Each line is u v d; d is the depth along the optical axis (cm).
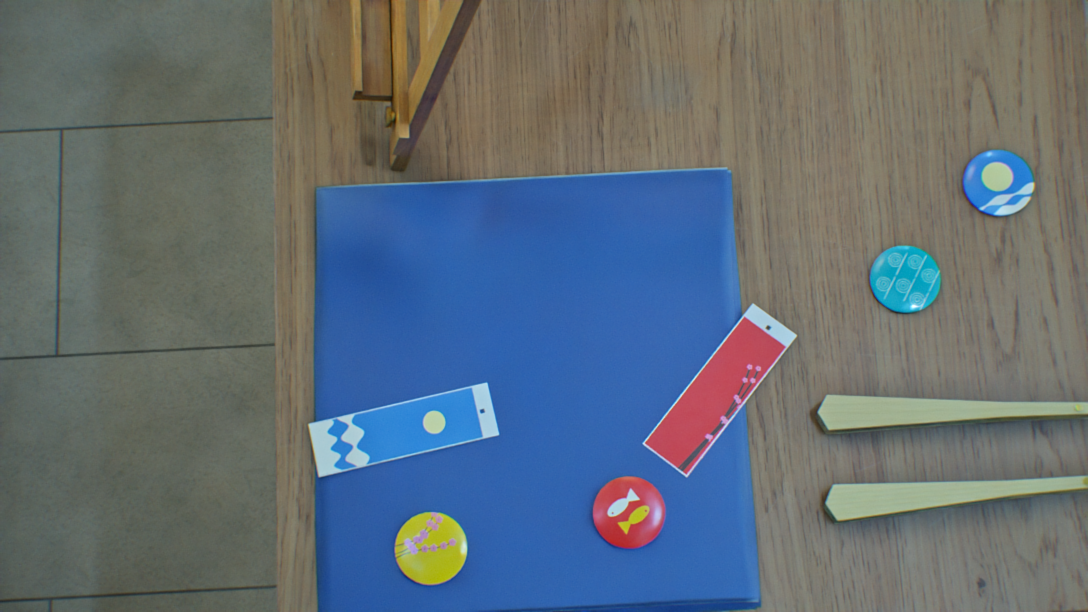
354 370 158.0
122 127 244.6
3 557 230.8
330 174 162.7
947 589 152.5
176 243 240.4
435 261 159.1
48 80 246.5
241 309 238.0
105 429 234.5
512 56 165.1
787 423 156.2
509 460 155.8
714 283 159.0
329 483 155.6
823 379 157.1
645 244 159.3
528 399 157.0
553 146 162.9
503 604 152.8
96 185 242.7
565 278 159.4
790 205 161.0
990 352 157.3
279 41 166.0
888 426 155.0
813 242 160.1
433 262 159.1
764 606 152.5
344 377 157.9
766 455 155.6
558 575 153.3
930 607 152.2
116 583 229.6
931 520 153.9
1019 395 156.4
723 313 158.4
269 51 246.8
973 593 152.4
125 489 232.5
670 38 165.2
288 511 155.4
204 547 230.5
